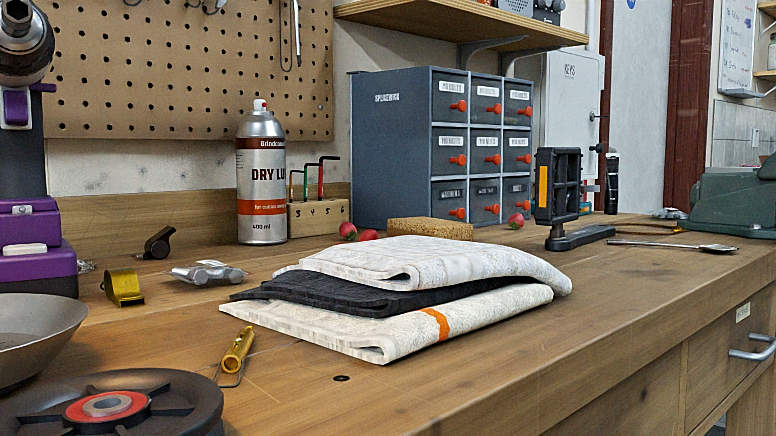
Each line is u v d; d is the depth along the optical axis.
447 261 0.418
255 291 0.480
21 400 0.253
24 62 0.410
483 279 0.461
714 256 0.714
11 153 0.512
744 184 0.893
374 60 1.051
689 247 0.754
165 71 0.755
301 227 0.867
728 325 0.761
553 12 1.196
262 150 0.781
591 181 1.686
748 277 0.682
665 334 0.499
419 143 0.887
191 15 0.775
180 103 0.773
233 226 0.841
